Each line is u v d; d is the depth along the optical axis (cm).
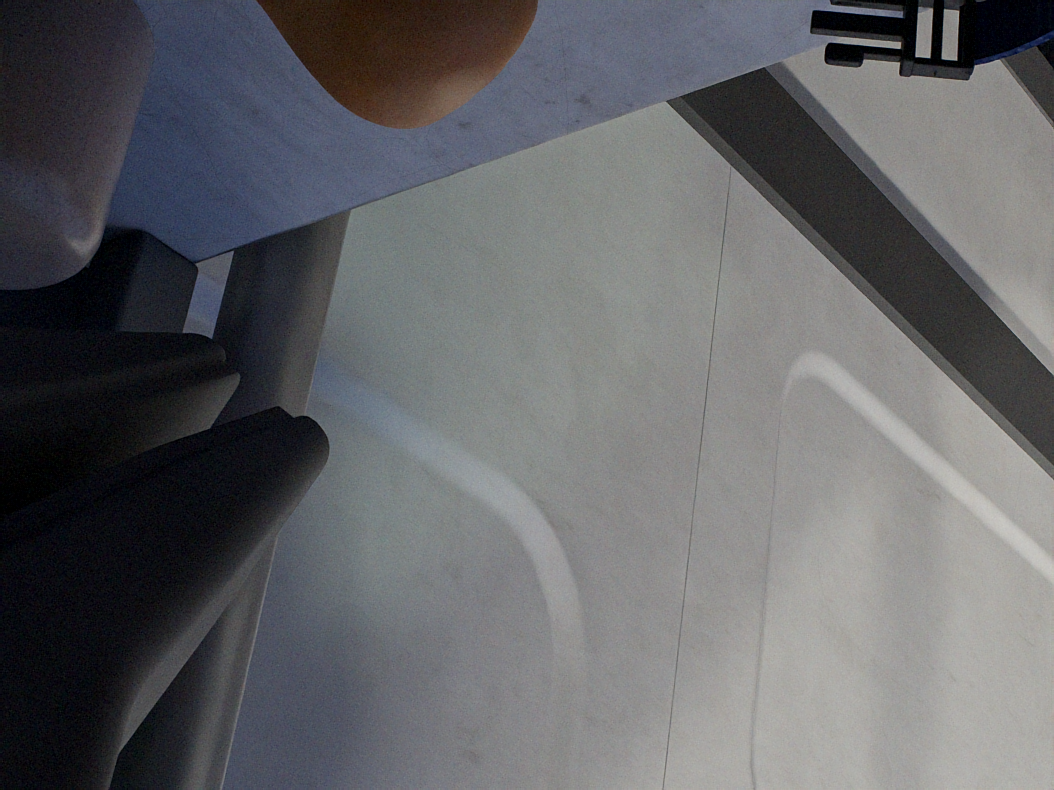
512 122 57.7
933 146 187.6
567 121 57.3
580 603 125.3
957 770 167.2
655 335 139.2
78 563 5.7
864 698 156.0
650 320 139.0
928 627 168.0
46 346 6.9
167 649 5.8
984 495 181.4
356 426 112.5
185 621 5.9
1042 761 182.3
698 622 136.4
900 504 168.2
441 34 44.9
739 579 142.1
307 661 105.5
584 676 124.1
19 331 6.9
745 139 153.3
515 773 118.3
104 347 7.2
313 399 110.0
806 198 160.0
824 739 149.4
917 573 168.3
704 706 134.9
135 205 65.5
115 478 6.4
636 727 127.7
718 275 148.3
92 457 7.1
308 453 7.7
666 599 133.6
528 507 123.0
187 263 68.0
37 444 6.6
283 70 57.0
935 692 166.7
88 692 5.1
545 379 126.9
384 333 114.4
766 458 148.9
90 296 66.8
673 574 135.0
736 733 137.7
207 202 64.6
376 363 113.3
